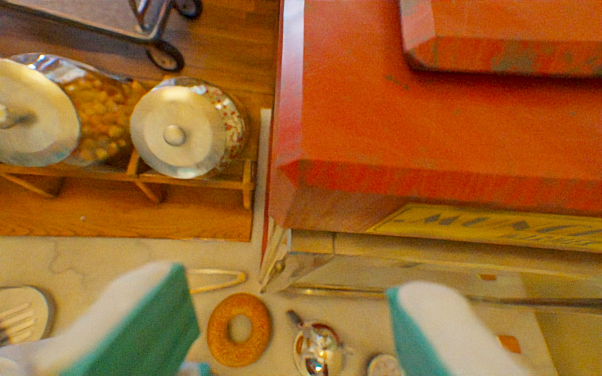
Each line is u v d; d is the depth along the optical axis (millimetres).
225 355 449
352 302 531
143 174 443
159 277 57
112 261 511
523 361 534
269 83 1857
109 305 51
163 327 55
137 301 52
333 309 523
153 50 1626
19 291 480
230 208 560
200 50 1888
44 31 1780
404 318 55
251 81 1845
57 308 479
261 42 1983
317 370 391
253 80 1850
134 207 539
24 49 1717
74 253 511
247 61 1904
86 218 523
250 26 2026
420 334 50
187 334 61
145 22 1530
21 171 429
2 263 496
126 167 473
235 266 530
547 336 572
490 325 549
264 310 480
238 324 495
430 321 51
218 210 555
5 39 1725
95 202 535
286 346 492
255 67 1893
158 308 53
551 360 541
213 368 469
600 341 502
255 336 463
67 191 538
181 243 535
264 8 2108
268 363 480
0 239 509
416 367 53
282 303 516
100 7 1525
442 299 56
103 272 504
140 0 1581
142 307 50
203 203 557
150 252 523
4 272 492
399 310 57
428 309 53
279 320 505
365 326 519
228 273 512
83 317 51
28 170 429
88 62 1740
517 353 537
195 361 470
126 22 1513
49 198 530
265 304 512
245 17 2051
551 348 566
